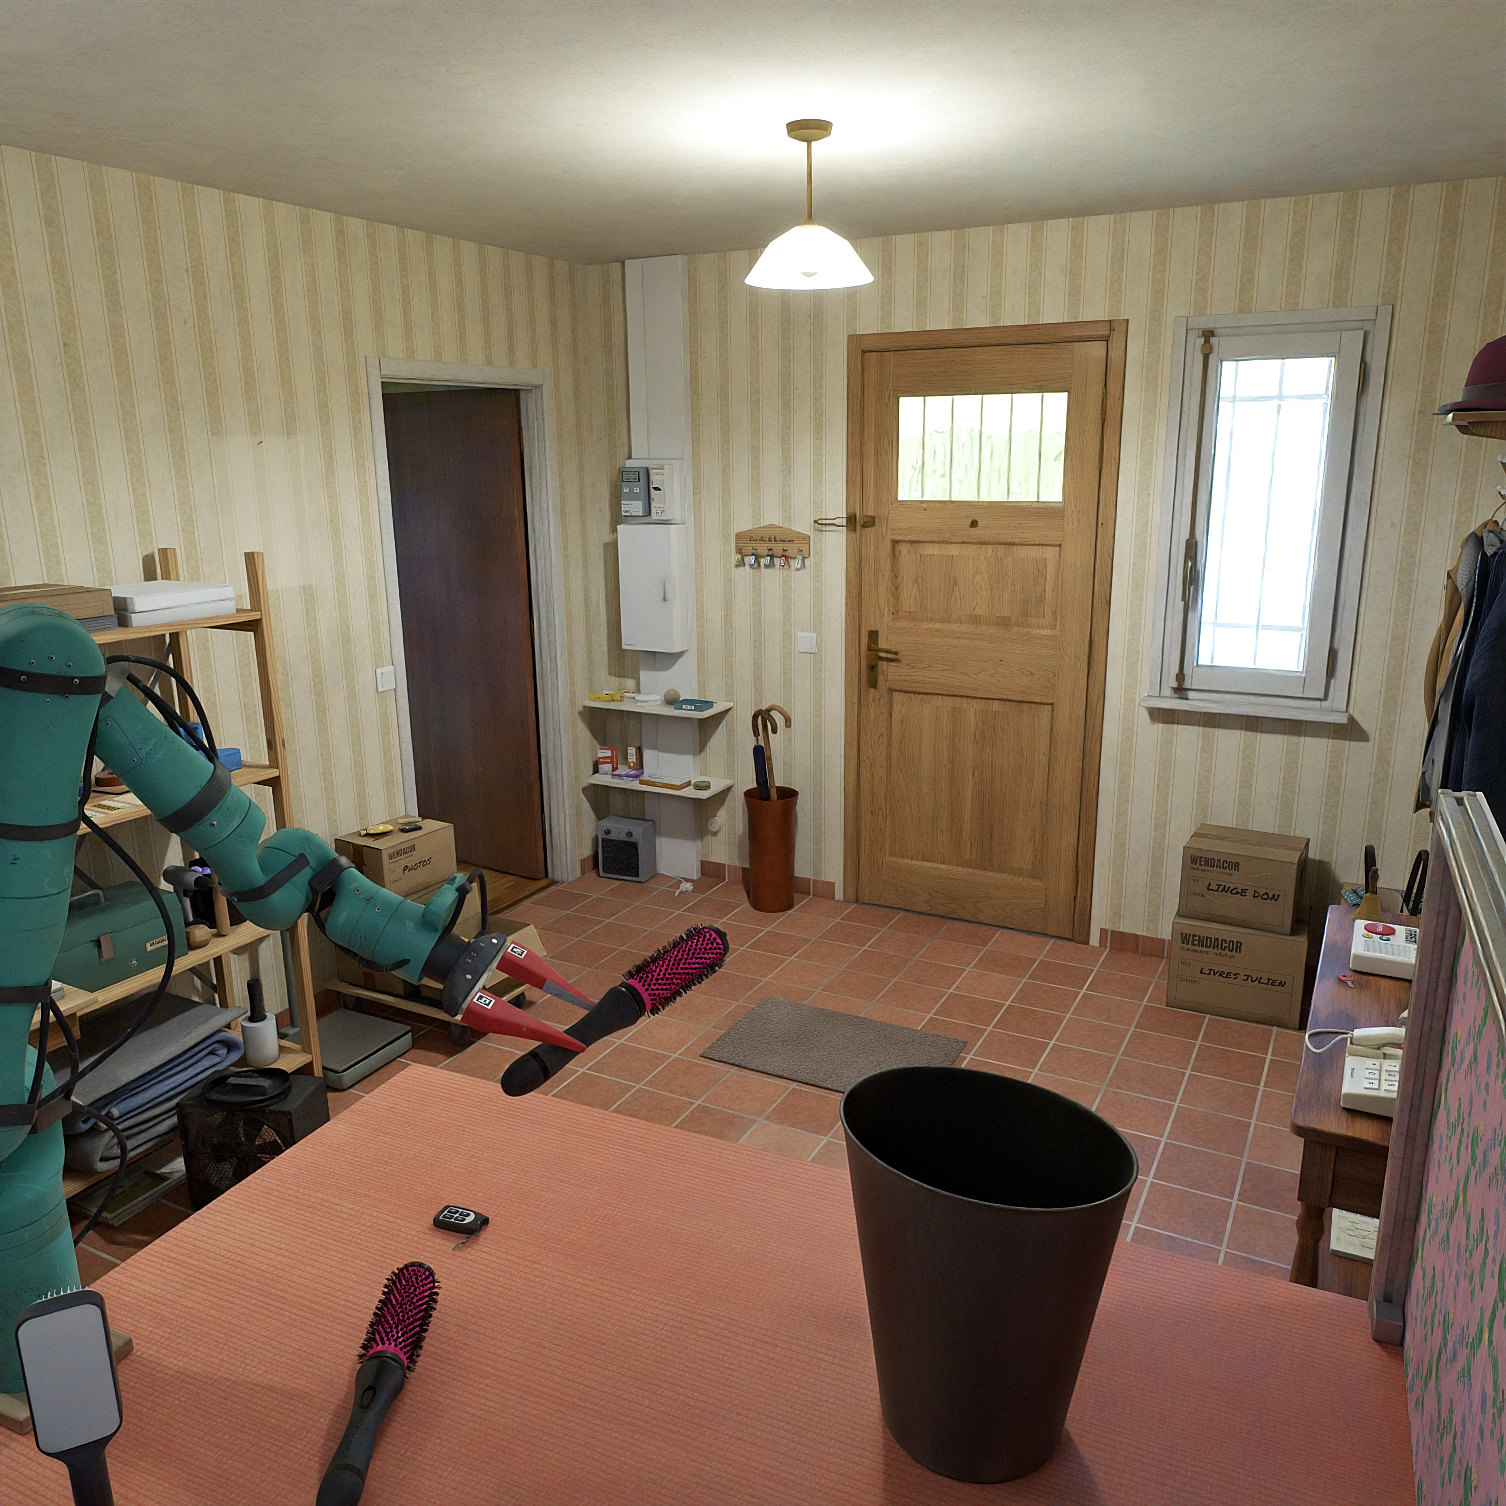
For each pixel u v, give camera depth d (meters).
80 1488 0.951
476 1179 1.496
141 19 2.001
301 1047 3.441
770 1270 1.324
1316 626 3.802
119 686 1.083
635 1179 1.492
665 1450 1.089
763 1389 1.158
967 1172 1.174
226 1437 1.109
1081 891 4.376
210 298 3.319
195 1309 1.275
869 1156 1.019
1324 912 4.005
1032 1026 3.807
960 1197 0.960
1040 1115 1.126
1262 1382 1.159
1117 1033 3.755
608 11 1.991
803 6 1.979
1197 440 3.835
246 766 3.218
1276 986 3.755
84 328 3.017
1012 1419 1.023
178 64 2.236
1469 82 2.451
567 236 4.108
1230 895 3.794
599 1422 1.121
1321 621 3.792
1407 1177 1.195
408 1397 1.153
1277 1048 3.651
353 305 3.762
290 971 3.651
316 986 3.932
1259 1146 3.146
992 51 2.219
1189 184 3.396
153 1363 1.200
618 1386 1.163
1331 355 3.627
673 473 4.675
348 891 1.203
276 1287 1.307
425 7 1.963
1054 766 4.329
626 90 2.434
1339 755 3.873
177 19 2.003
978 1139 1.165
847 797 4.744
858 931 4.566
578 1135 1.589
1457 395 3.502
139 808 2.850
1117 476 3.992
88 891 2.904
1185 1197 2.938
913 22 2.061
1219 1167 3.057
